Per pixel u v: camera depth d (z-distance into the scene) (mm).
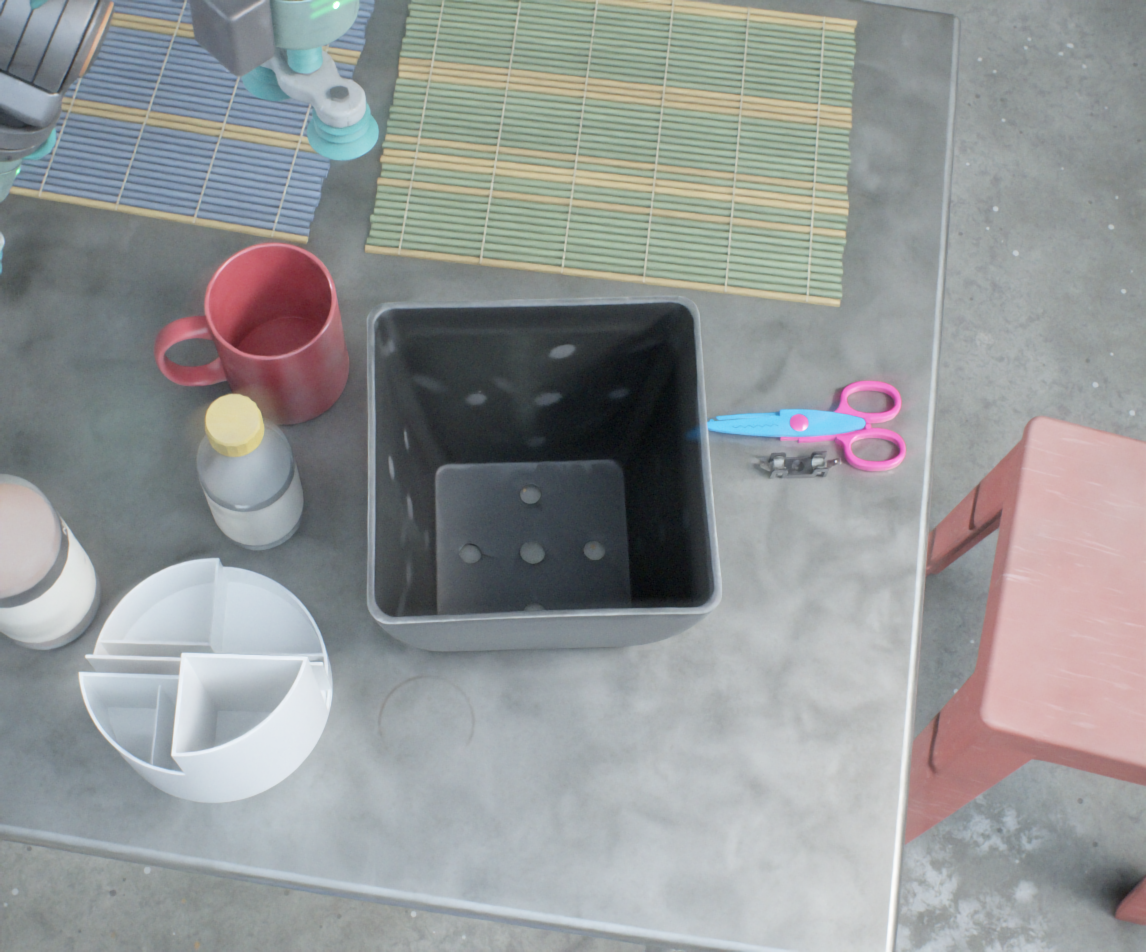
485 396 1068
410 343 1018
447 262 1185
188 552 1100
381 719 1063
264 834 1034
